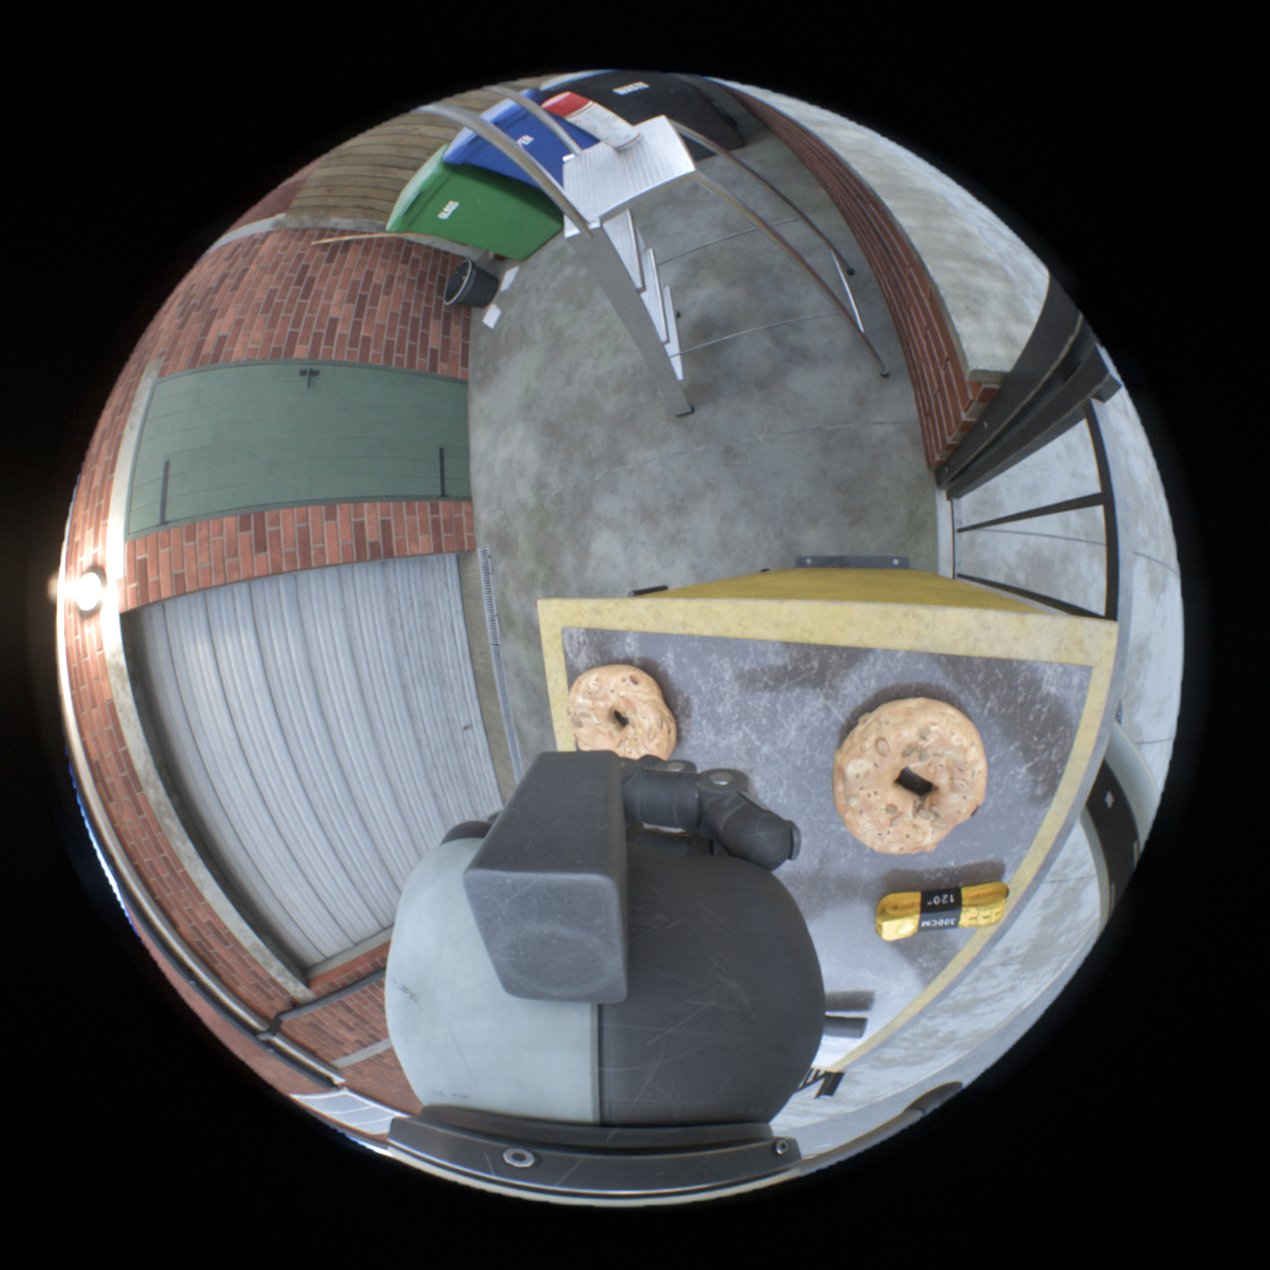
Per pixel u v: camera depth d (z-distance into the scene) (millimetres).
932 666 139
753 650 202
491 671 2222
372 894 1668
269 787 1248
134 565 518
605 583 1469
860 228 392
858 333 523
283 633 1358
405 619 1959
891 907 152
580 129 392
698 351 985
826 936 196
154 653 724
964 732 113
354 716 1704
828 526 900
